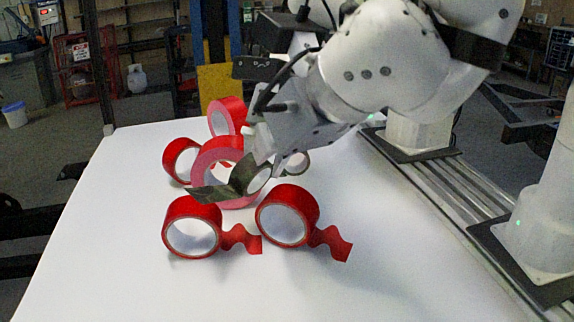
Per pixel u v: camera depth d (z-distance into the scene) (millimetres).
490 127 2805
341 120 302
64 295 391
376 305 396
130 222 550
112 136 899
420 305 389
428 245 489
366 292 416
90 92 3792
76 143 2635
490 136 2619
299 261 472
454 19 233
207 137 869
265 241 512
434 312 376
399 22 209
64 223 538
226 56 1846
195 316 384
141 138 877
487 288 399
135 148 821
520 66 4946
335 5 466
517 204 393
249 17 2503
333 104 272
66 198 1864
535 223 346
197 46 1757
